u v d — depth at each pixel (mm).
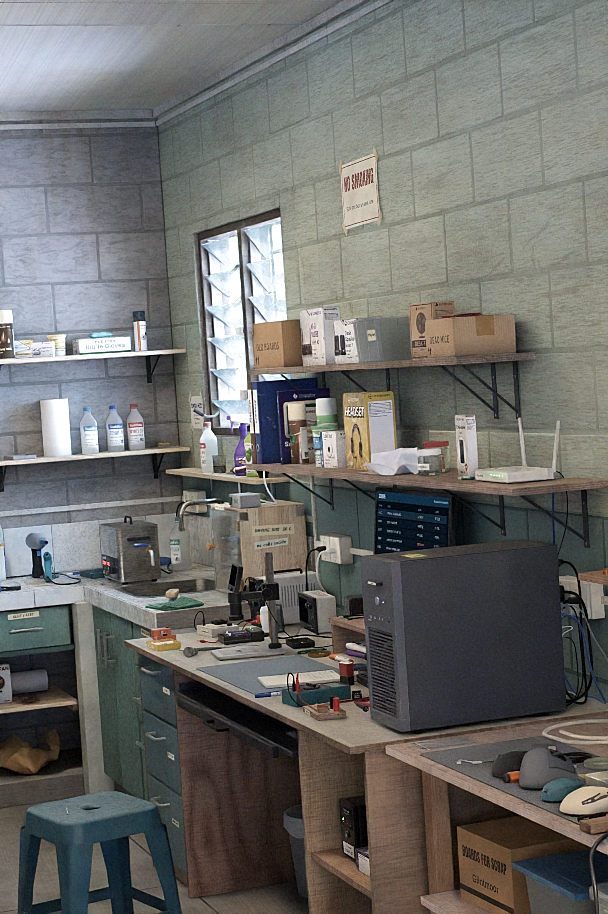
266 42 6315
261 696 4846
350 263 5829
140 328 7586
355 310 5819
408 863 4231
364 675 4940
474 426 4793
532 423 4737
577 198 4426
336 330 5529
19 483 7593
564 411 4571
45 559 7249
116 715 6856
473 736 4186
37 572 7478
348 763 4652
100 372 7694
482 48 4840
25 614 7056
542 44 4529
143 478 7767
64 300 7634
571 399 4532
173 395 7801
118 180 7699
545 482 4429
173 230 7648
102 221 7680
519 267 4739
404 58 5316
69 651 7680
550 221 4563
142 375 7756
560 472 4619
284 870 5804
